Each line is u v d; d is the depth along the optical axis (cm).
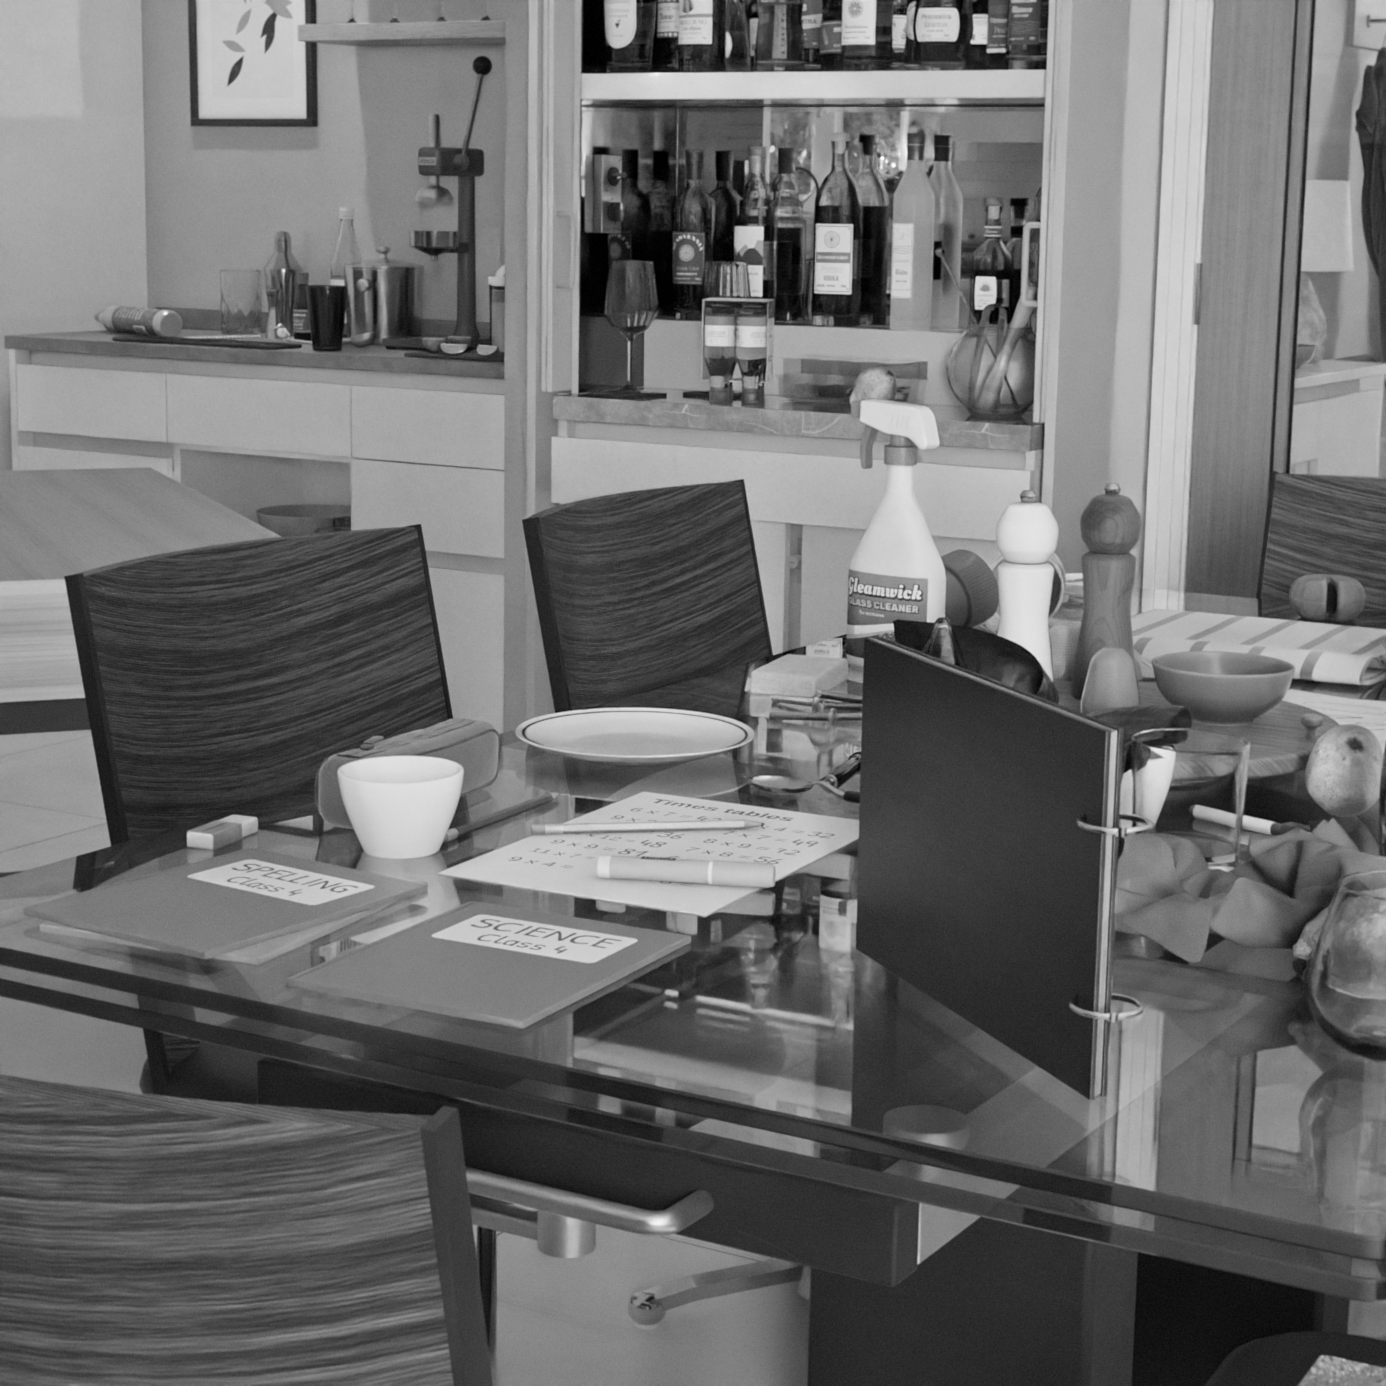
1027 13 410.0
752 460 436.4
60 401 588.0
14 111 591.7
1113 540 228.5
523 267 501.1
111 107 617.8
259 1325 99.3
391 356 539.9
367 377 550.2
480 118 579.9
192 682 241.1
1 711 305.1
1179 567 443.1
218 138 617.3
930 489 420.9
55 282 608.1
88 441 591.8
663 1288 290.1
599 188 455.2
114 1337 101.2
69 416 587.3
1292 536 328.5
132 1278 99.8
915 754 158.4
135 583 235.0
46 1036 383.6
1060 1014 143.1
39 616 304.3
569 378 458.8
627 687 290.5
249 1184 97.0
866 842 165.7
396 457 543.6
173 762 237.1
